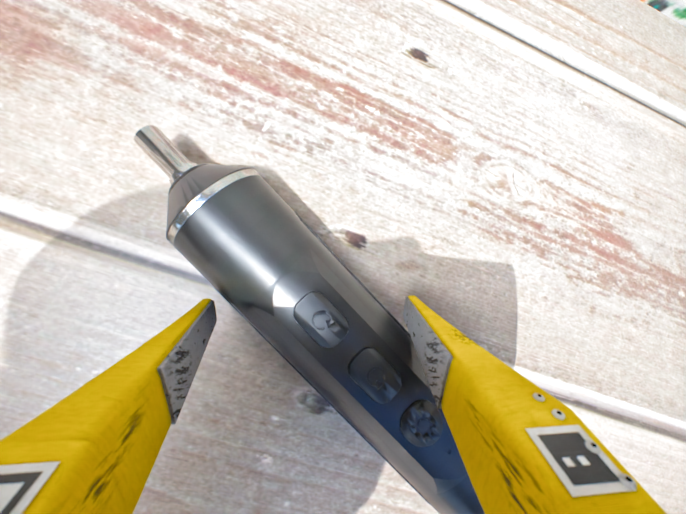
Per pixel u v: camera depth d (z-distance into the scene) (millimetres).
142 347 88
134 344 136
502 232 172
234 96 150
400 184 163
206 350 141
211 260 107
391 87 166
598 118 189
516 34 182
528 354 170
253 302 108
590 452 59
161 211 141
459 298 165
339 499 147
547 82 184
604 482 54
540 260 175
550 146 182
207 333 116
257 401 143
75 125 137
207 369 140
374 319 116
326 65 160
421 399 113
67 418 62
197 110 147
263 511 141
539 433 63
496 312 168
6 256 129
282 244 109
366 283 156
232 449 140
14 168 132
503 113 177
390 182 162
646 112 196
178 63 147
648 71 199
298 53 158
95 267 135
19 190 132
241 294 109
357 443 150
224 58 151
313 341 108
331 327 107
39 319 130
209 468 138
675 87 202
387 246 160
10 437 58
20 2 136
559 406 70
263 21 155
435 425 112
